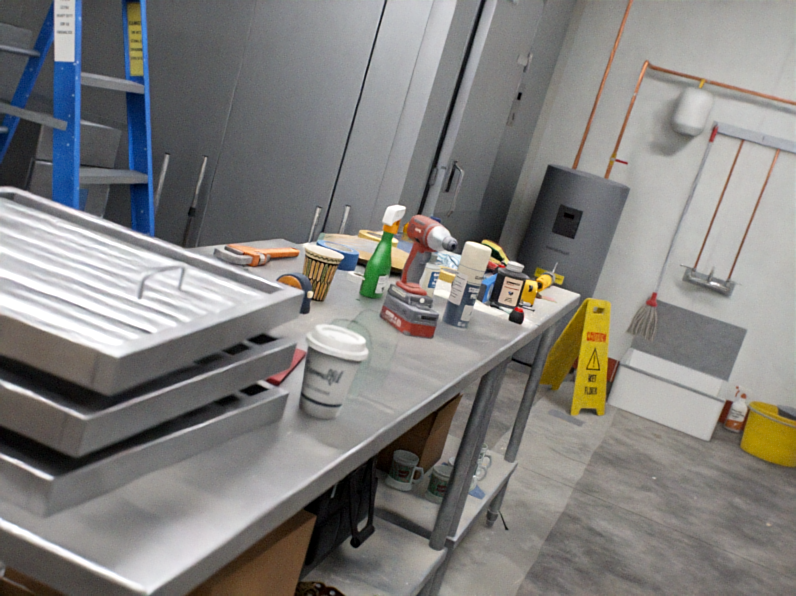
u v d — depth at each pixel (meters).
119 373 0.996
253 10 4.520
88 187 4.164
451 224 5.104
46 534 0.987
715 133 6.157
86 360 0.996
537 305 3.124
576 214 5.943
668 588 3.669
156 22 4.681
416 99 4.319
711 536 4.327
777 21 6.050
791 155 6.098
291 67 4.489
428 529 2.900
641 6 6.281
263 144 4.573
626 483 4.667
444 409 3.211
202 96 4.647
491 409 2.812
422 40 4.285
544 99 6.471
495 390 2.797
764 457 5.806
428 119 4.393
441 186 4.708
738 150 6.164
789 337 6.207
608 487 4.537
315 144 4.491
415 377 1.883
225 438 1.319
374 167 4.413
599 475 4.662
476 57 4.587
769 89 6.099
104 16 4.765
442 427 3.326
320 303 2.235
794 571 4.227
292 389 1.609
